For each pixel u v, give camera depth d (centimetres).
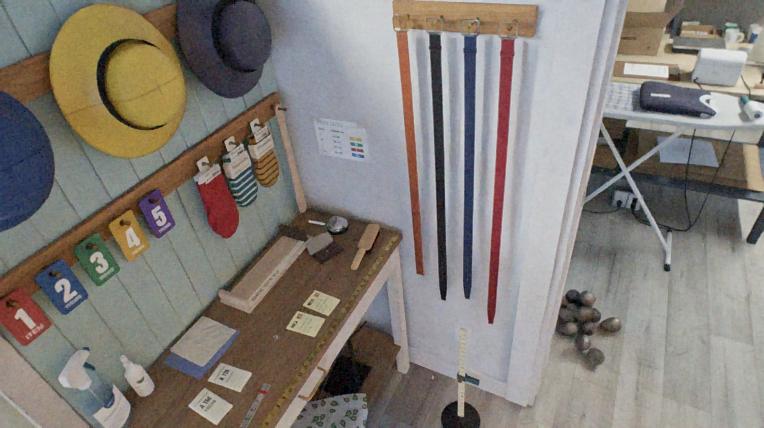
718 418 192.8
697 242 271.8
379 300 210.4
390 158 157.0
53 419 113.0
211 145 136.2
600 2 100.5
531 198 140.5
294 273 160.6
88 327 116.6
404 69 128.5
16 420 183.1
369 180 167.8
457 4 114.6
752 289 242.1
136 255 118.8
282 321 144.6
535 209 140.0
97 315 118.1
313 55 146.3
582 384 209.9
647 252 269.2
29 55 92.5
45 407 110.5
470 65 119.3
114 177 114.0
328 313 145.3
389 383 219.1
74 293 106.2
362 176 168.2
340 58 142.2
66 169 103.4
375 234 167.3
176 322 142.6
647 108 216.6
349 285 153.9
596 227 289.6
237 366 133.2
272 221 174.4
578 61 109.6
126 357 121.1
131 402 127.3
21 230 97.9
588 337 228.6
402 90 132.9
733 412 194.1
